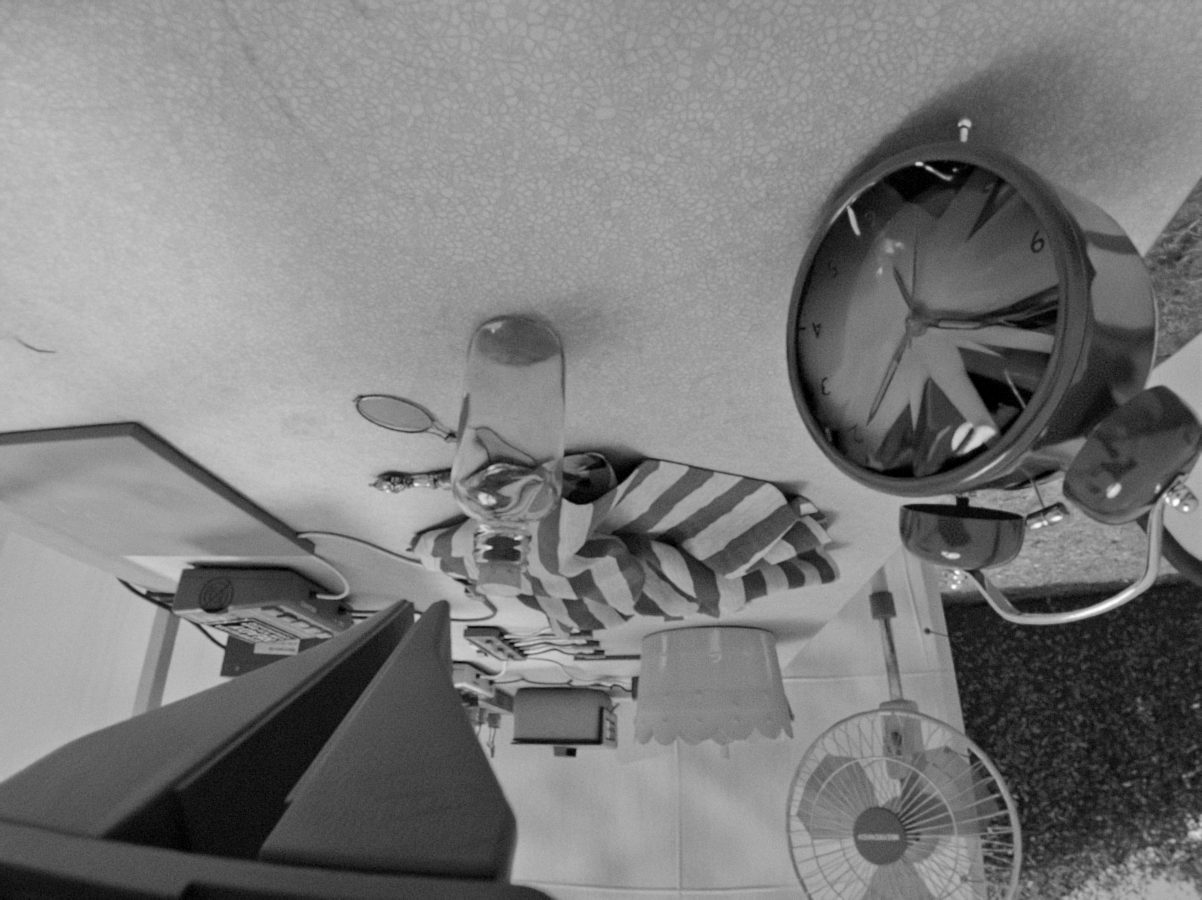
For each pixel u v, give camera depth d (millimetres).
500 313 245
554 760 1527
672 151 179
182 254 214
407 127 172
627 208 198
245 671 742
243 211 198
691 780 1468
